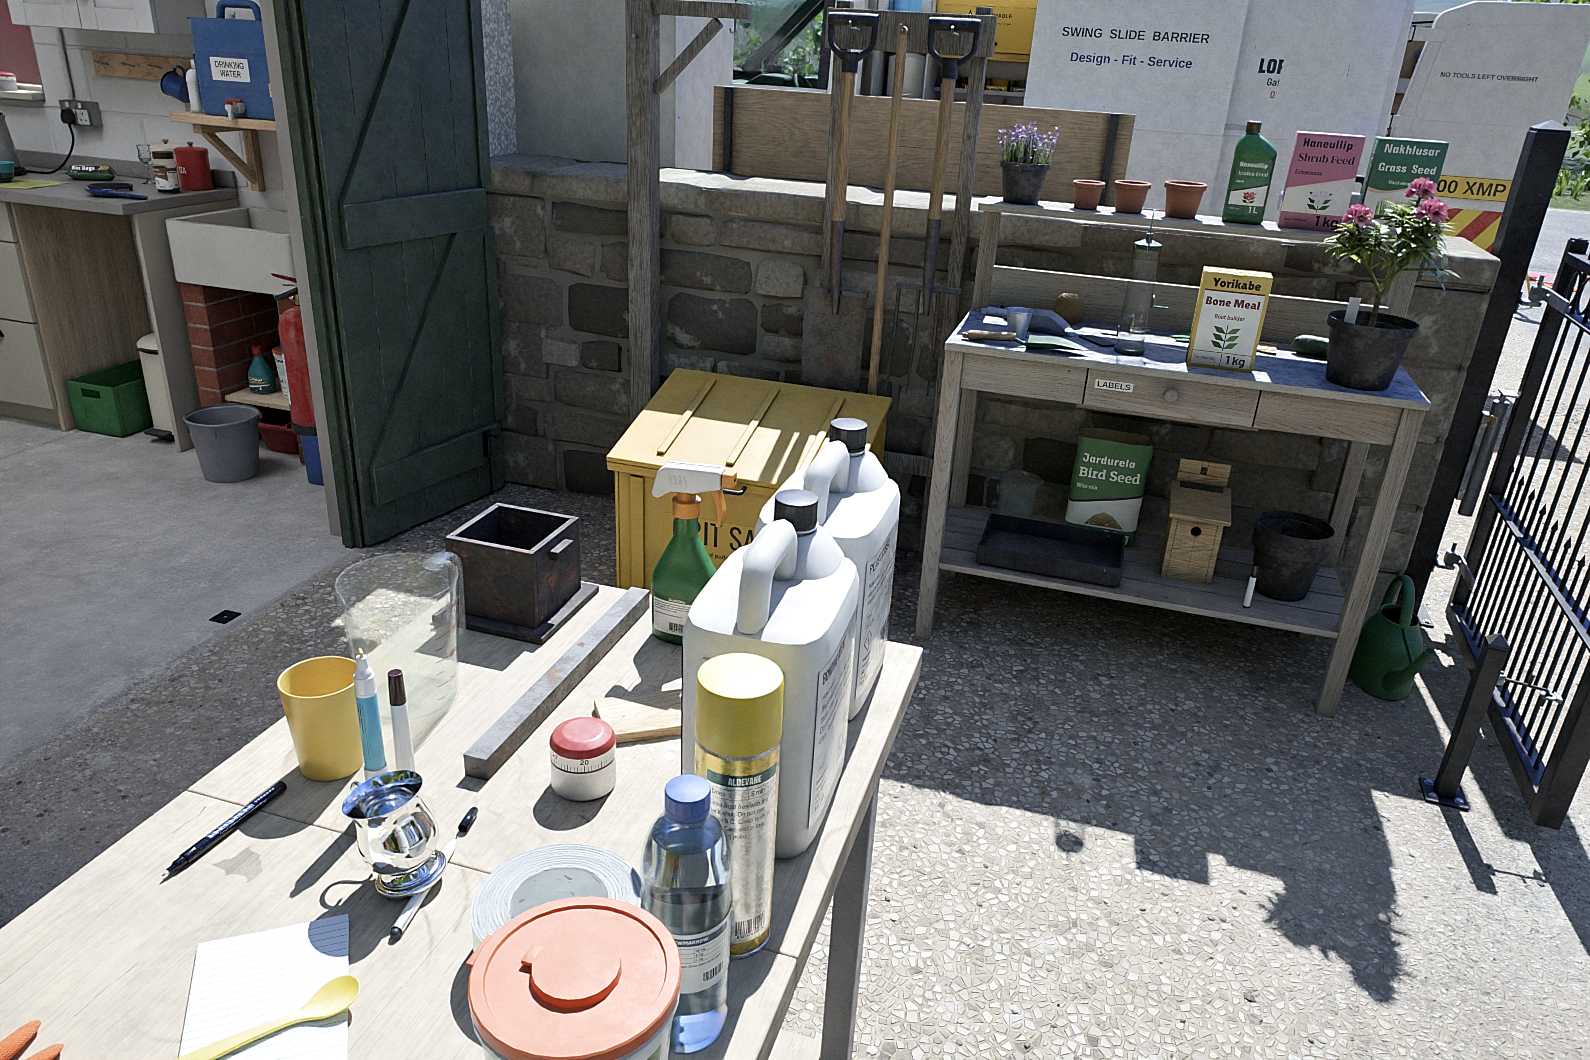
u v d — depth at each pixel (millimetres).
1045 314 2908
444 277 3373
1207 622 3253
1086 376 2693
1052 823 2368
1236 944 2071
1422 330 2894
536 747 1112
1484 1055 1866
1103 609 3294
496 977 624
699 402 3180
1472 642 3012
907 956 2001
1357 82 5584
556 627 1322
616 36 3701
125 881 914
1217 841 2342
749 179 3516
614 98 3784
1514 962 2066
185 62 3942
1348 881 2248
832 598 955
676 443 3029
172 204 3840
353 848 964
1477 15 5447
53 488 3705
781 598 946
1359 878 2258
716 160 3784
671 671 1257
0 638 2828
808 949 918
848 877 1406
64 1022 785
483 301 3572
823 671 914
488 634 1312
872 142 3609
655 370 3523
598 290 3564
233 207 4101
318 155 2953
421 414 3426
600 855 902
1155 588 2904
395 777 927
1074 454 3300
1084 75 5864
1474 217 5773
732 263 3390
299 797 1023
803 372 3305
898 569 3472
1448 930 2134
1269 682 2955
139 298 4406
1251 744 2682
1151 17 5702
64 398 4161
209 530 3472
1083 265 3101
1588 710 2244
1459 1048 1877
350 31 2910
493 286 3579
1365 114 5618
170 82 3898
